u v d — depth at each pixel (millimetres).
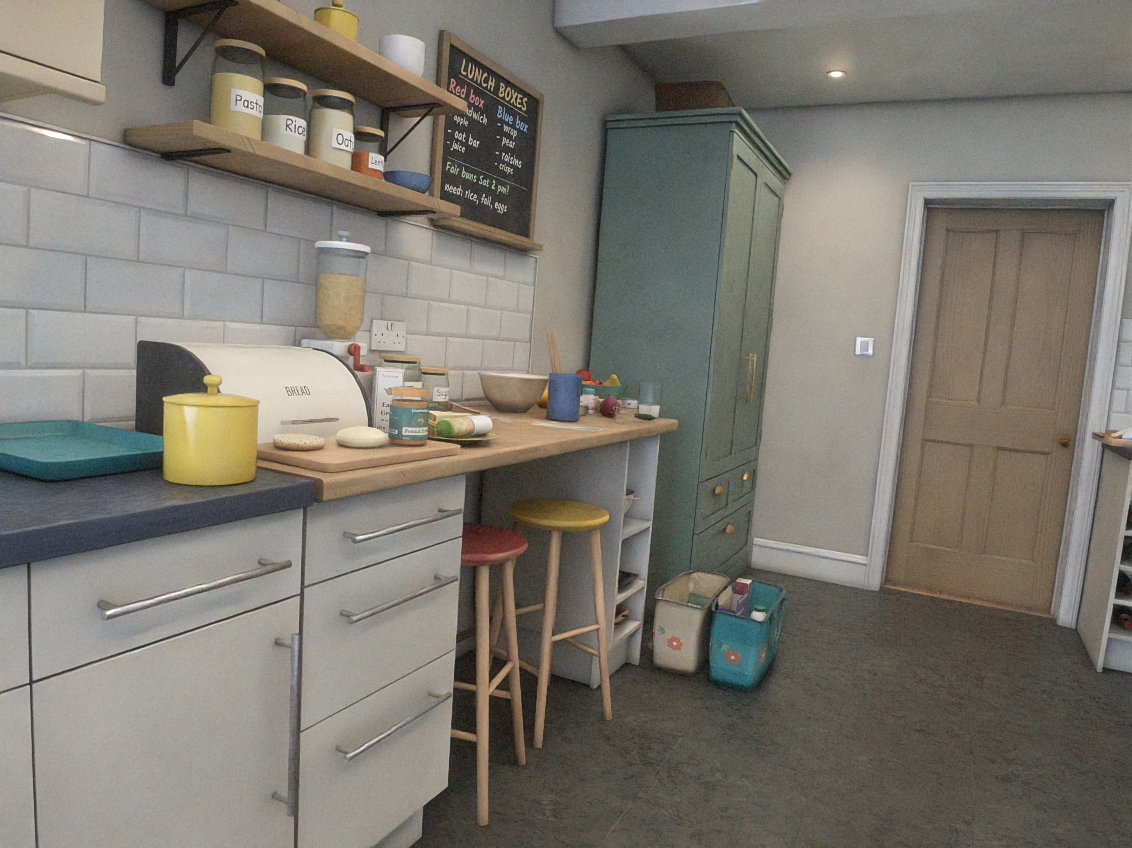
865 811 1956
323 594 1270
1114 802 2048
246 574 1041
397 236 2191
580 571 2565
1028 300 3735
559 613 2610
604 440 2142
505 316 2761
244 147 1454
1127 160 3347
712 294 3128
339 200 1966
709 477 3278
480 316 2618
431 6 2213
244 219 1719
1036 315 3723
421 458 1430
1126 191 3344
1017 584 3815
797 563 4107
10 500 900
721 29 2733
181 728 1020
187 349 1379
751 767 2142
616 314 3324
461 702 2406
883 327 3863
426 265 2330
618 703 2482
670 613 2724
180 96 1547
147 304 1532
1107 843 1857
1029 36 2884
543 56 2802
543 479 2609
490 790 1940
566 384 2323
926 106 3711
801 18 2584
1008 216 3744
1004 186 3563
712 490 3374
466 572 2735
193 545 1009
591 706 2447
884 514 3901
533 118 2766
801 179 4003
